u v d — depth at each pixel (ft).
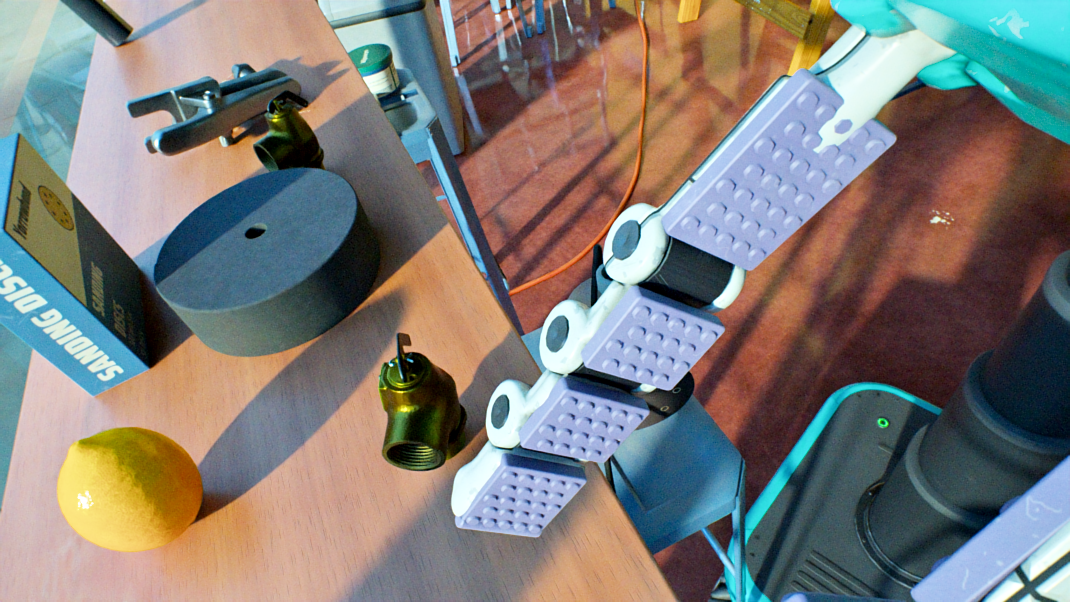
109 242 1.570
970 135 6.624
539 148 7.896
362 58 4.156
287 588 1.008
